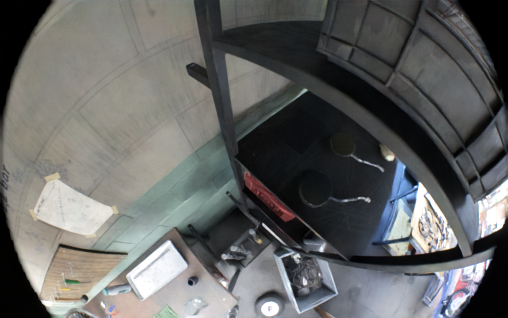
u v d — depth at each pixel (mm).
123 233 477
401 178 1726
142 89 271
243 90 549
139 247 641
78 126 176
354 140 540
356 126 581
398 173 1936
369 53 98
